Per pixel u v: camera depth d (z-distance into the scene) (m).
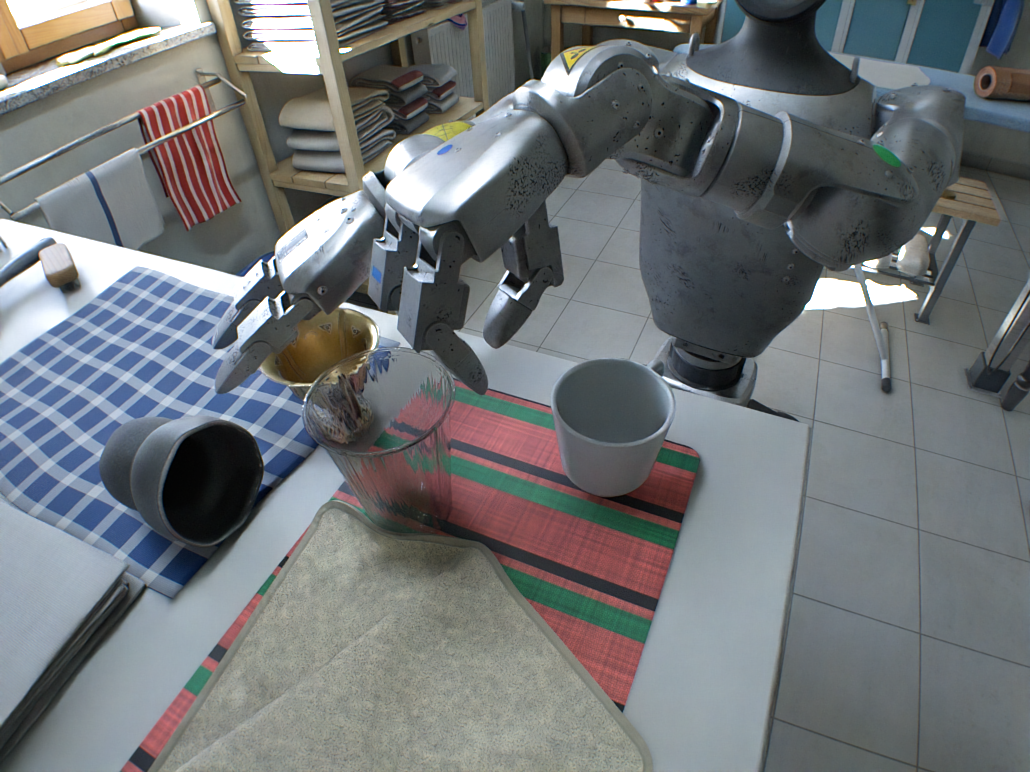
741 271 0.557
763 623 0.359
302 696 0.320
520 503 0.431
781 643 0.351
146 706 0.330
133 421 0.409
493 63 2.877
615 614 0.366
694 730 0.315
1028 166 2.882
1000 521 1.397
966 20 2.221
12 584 0.364
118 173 1.279
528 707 0.325
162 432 0.373
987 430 1.623
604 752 0.306
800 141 0.305
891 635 1.210
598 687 0.332
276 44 1.585
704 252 0.563
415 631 0.350
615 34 3.410
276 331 0.389
